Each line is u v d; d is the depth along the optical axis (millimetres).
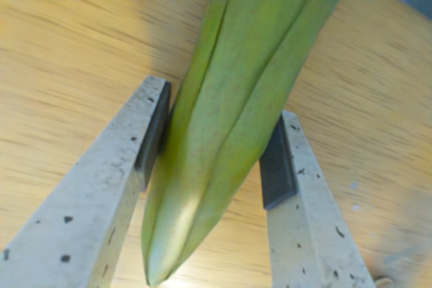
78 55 71
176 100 56
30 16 66
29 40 68
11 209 85
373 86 91
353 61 87
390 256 130
